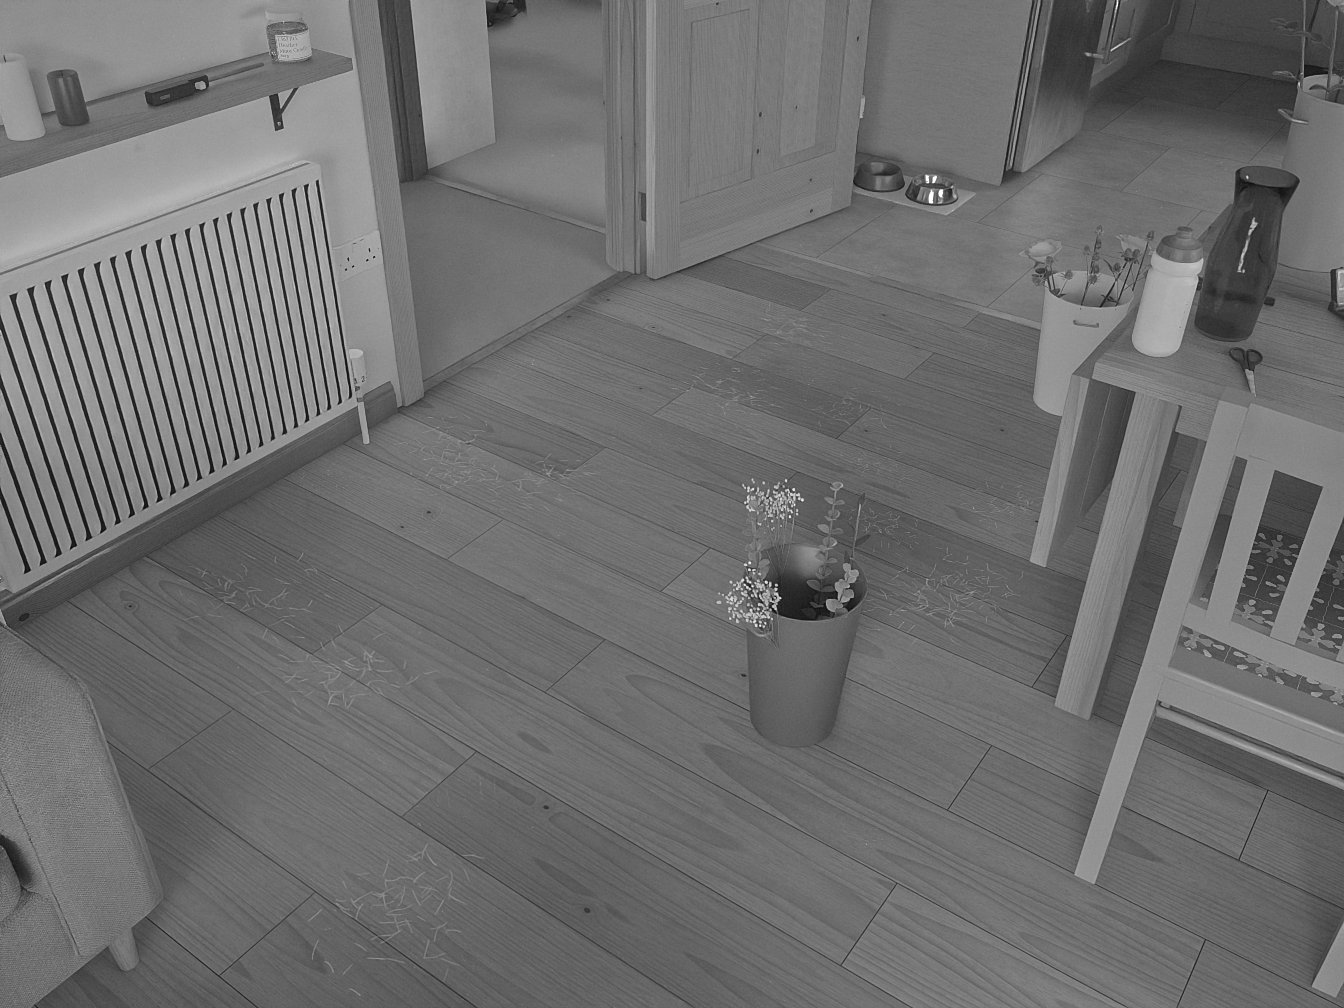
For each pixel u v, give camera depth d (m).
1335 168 2.108
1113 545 2.133
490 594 2.629
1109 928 1.971
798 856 2.078
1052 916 1.988
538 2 6.761
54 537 2.437
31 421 2.311
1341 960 1.842
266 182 2.568
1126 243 3.109
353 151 2.832
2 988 1.635
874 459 3.077
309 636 2.513
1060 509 2.113
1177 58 5.959
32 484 2.356
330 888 2.014
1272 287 2.170
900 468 3.045
